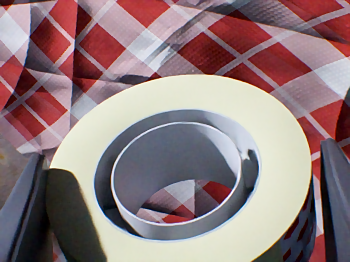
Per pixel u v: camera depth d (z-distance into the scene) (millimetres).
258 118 204
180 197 313
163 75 287
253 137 200
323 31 254
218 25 267
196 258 183
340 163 190
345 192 182
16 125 328
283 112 203
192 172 218
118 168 203
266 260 183
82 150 206
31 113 321
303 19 254
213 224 192
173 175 219
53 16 292
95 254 187
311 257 304
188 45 276
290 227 185
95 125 210
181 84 214
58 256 326
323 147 197
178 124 207
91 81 301
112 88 299
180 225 189
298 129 200
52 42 298
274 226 185
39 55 304
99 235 190
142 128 211
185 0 267
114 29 285
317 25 253
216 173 216
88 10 285
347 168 189
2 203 337
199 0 265
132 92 215
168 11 272
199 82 213
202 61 277
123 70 293
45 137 325
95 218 193
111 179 199
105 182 208
